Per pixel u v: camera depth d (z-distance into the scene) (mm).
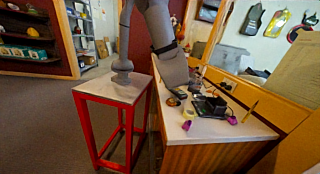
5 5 1254
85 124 543
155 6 203
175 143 313
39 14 1453
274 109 434
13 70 1741
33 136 923
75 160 814
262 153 472
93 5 3043
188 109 429
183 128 343
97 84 517
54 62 1689
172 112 420
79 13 1985
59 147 878
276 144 427
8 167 712
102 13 3653
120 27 433
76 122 1129
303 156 346
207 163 443
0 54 1395
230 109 523
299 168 352
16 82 1595
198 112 428
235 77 680
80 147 906
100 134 1050
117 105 445
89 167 789
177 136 316
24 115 1099
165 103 471
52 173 722
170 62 236
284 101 425
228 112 494
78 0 1961
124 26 427
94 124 1146
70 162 797
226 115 467
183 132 335
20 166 727
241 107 564
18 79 1676
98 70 2629
